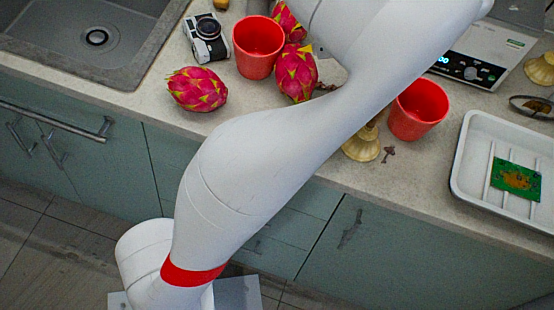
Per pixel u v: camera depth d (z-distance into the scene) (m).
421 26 0.258
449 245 1.022
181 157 1.086
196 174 0.409
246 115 0.402
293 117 0.351
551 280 1.006
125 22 1.370
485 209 0.903
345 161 0.938
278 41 0.979
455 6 0.257
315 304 1.685
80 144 1.210
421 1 0.255
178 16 1.066
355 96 0.295
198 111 0.925
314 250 1.296
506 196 0.934
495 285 1.113
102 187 1.424
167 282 0.492
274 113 0.376
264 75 0.997
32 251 1.656
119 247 0.560
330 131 0.321
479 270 1.075
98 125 1.087
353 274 1.353
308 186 1.006
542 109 1.030
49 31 1.320
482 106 1.051
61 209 1.742
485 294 1.174
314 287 1.567
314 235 1.211
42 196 1.757
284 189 0.381
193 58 1.018
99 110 1.025
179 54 1.019
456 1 0.257
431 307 1.371
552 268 0.962
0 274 1.606
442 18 0.257
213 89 0.895
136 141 1.092
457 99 1.052
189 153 1.057
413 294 1.331
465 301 1.252
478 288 1.158
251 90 0.995
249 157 0.365
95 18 1.363
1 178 1.772
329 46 0.297
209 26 0.998
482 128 1.001
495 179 0.948
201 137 0.938
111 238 1.713
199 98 0.889
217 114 0.956
